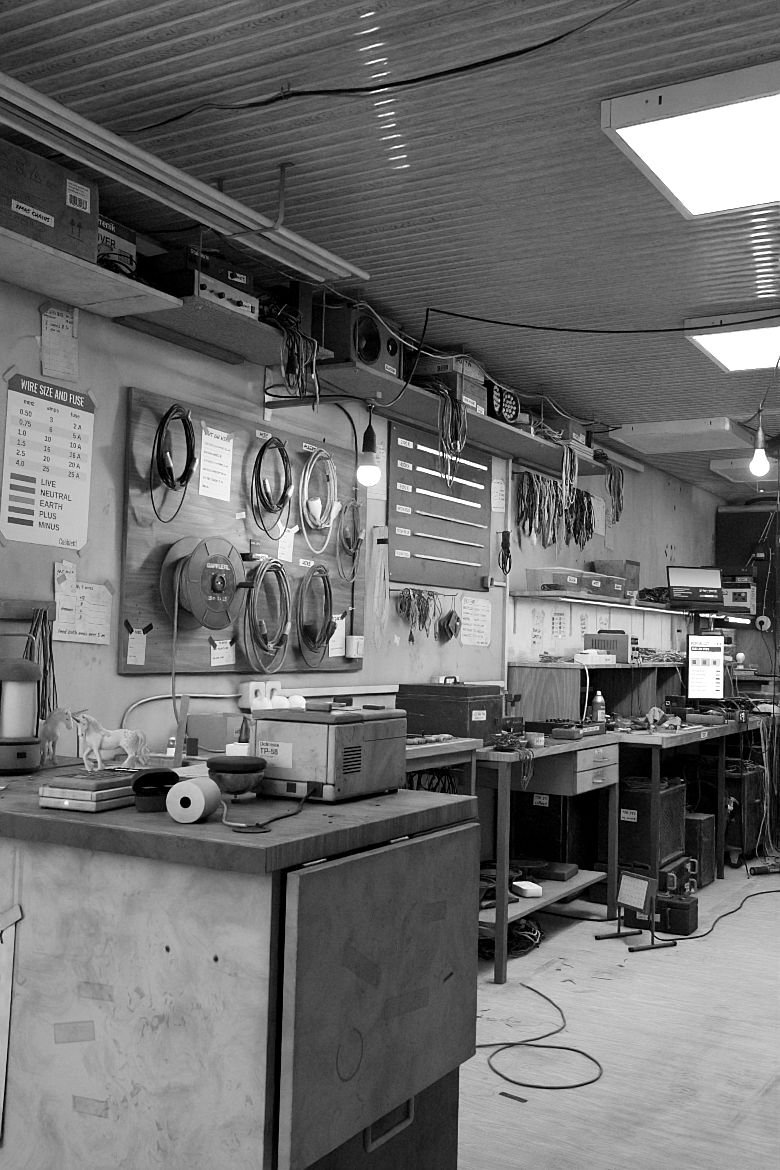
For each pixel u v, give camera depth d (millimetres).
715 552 8757
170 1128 1411
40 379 3026
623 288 3758
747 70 2313
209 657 3588
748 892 5756
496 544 5423
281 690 3916
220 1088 1377
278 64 2352
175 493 3453
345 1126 1430
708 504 8590
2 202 2591
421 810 1645
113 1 2133
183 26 2210
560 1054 3409
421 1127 1667
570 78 2384
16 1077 1542
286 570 3940
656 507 7516
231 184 2973
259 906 1364
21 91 2172
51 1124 1507
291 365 3416
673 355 4600
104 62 2363
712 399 5392
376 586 4410
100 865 1490
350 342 3833
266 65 2362
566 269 3580
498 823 4127
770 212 3077
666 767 6595
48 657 2965
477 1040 3509
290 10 2144
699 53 2266
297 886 1345
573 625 6239
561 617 6091
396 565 4591
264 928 1358
